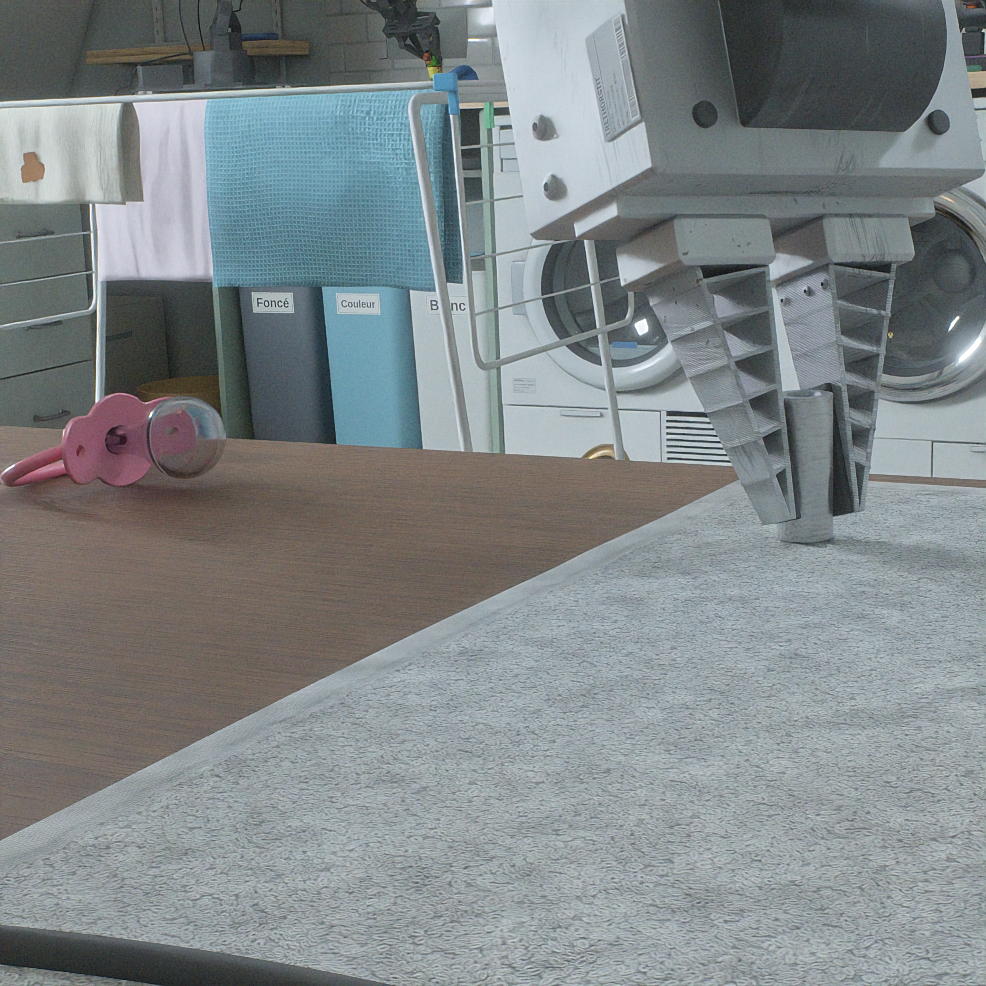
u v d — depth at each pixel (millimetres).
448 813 278
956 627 364
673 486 525
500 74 4672
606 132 407
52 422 4430
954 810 272
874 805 275
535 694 333
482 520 492
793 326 449
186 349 5298
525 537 470
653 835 267
